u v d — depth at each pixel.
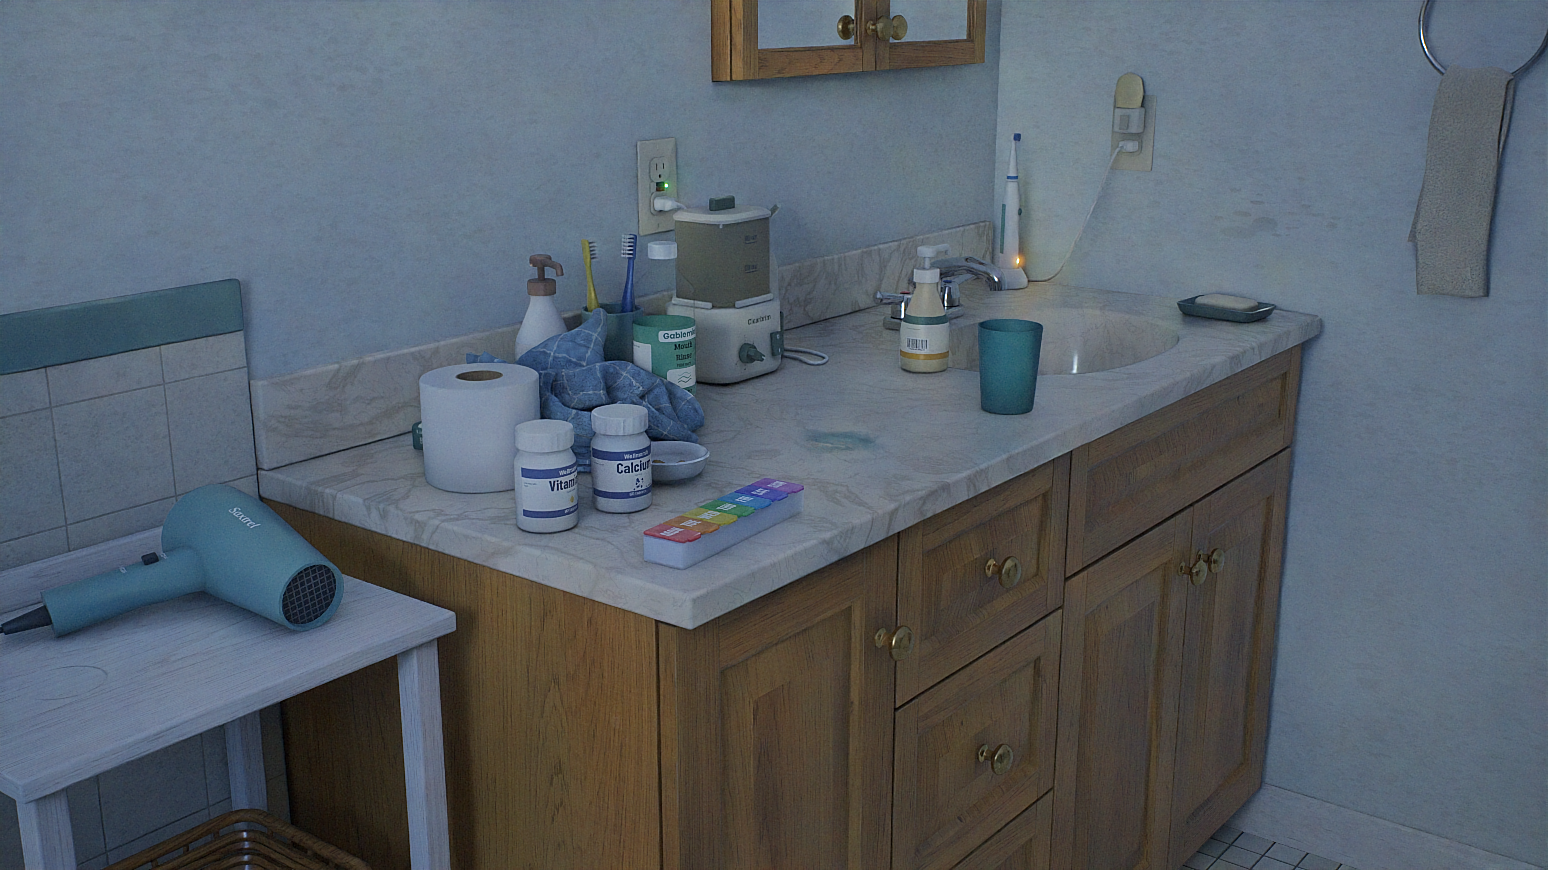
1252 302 2.264
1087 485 1.838
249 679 1.231
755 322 1.899
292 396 1.564
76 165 1.374
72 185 1.375
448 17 1.666
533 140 1.790
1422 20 2.118
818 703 1.449
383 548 1.472
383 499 1.471
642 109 1.922
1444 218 2.144
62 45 1.348
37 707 1.185
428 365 1.695
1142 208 2.467
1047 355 2.349
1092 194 2.514
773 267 1.979
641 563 1.306
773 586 1.321
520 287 1.811
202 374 1.496
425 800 1.390
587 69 1.838
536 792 1.410
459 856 1.502
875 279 2.347
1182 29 2.368
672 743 1.291
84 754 1.112
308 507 1.525
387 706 1.522
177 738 1.165
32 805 1.098
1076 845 1.984
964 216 2.559
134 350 1.438
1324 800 2.494
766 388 1.879
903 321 1.953
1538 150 2.109
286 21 1.514
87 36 1.363
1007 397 1.751
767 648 1.381
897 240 2.392
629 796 1.334
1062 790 1.908
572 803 1.383
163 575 1.335
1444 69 2.115
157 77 1.420
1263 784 2.547
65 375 1.390
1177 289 2.461
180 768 1.550
